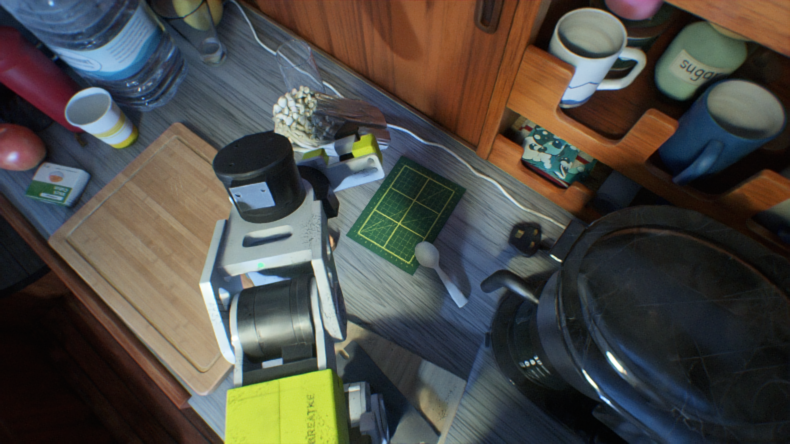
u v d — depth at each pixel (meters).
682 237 0.315
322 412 0.233
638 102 0.540
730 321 0.291
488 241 0.653
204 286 0.252
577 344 0.295
